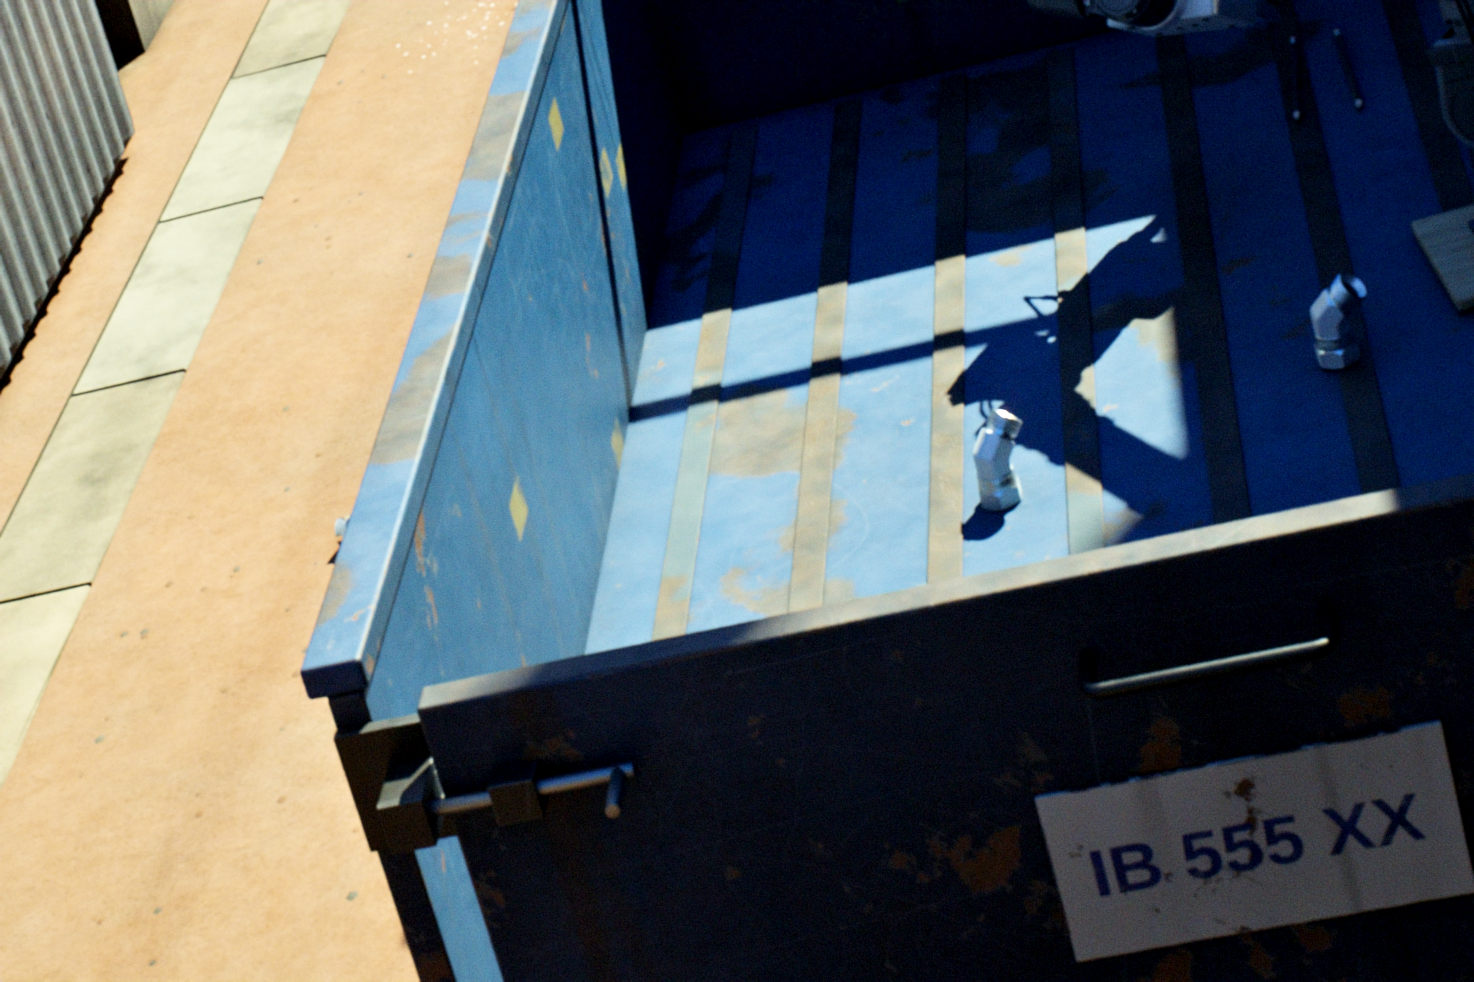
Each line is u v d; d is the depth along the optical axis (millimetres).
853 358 3000
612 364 3005
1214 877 2015
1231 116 3202
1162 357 2824
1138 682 1934
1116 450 2711
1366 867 1996
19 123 5493
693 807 2057
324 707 4068
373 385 4850
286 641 4246
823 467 2833
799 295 3150
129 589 4513
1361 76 3191
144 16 6593
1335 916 2012
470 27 6094
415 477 2300
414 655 2228
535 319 2755
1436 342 2704
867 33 3517
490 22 6084
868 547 2697
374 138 5743
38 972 3743
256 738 4053
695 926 2087
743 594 2693
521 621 2513
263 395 4939
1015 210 3167
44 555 4689
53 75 5699
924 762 2022
